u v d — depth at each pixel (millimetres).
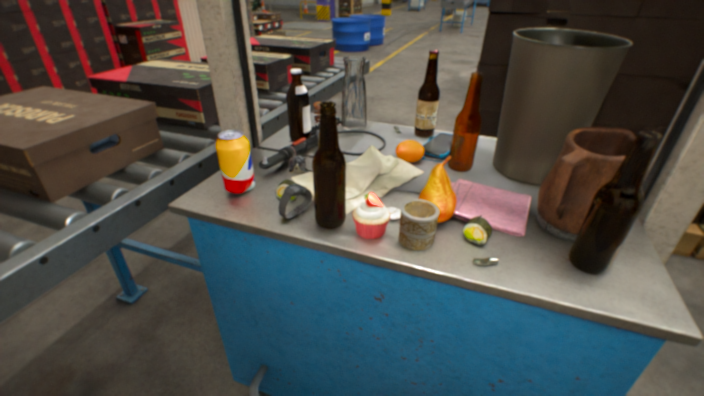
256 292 811
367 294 686
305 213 712
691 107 601
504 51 1743
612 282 558
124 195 786
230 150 707
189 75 1156
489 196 751
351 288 693
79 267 688
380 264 608
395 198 764
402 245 628
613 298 530
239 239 738
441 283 608
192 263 1273
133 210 777
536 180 805
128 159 875
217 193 774
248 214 707
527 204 718
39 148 686
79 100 917
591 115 711
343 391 892
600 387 600
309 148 958
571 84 659
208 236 770
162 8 3830
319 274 706
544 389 647
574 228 615
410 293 645
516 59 736
